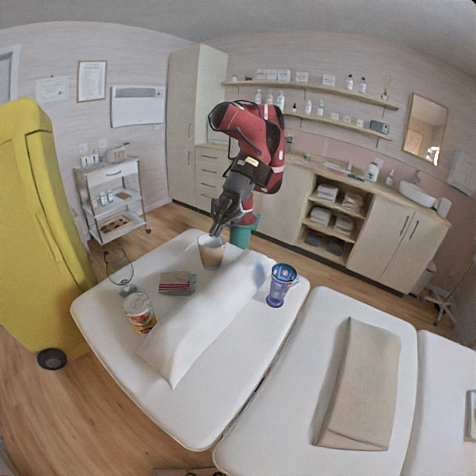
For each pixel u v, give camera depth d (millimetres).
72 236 763
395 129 1202
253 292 580
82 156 1413
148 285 633
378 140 1344
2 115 218
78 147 1337
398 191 1343
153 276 671
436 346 413
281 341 521
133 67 1350
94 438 460
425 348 423
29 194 412
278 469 213
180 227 2147
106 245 1753
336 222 1680
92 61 972
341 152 1613
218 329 446
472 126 655
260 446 264
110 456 410
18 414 322
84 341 833
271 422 313
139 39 1181
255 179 475
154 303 574
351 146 1529
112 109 1387
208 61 1522
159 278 667
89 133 1369
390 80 995
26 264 480
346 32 941
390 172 1407
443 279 1361
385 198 1183
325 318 572
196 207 2452
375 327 505
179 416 311
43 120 419
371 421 263
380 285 1516
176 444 561
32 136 342
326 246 1851
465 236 1073
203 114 1861
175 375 345
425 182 1218
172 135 2071
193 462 493
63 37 598
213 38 1587
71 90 995
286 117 1747
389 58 875
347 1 509
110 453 424
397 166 1341
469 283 1042
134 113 1604
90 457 360
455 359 337
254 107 730
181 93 1731
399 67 869
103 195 1511
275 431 294
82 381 701
